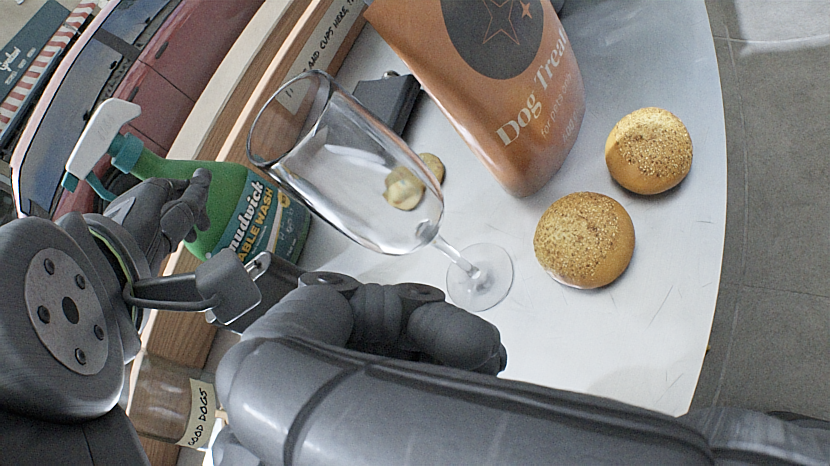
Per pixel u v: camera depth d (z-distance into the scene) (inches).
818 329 26.59
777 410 25.87
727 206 37.92
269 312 2.51
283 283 13.90
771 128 36.58
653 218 11.28
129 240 6.38
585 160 13.33
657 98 12.71
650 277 10.64
